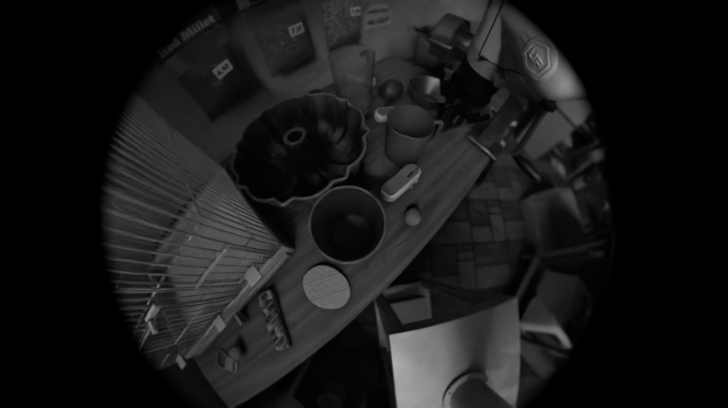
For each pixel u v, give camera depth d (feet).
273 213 1.098
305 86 1.382
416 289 3.072
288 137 0.917
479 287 3.417
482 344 0.913
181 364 0.511
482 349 0.900
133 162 0.630
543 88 0.265
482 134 1.123
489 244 3.710
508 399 0.703
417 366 0.909
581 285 1.673
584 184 3.508
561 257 3.212
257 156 1.096
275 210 1.104
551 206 3.790
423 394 0.830
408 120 1.059
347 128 1.135
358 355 3.116
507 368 0.813
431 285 2.618
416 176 1.039
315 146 1.018
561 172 4.096
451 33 0.662
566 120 2.657
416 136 1.138
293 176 1.112
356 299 0.921
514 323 0.930
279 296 0.935
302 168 1.053
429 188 1.108
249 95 1.071
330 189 0.789
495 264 3.548
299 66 1.175
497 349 0.883
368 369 3.000
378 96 1.407
